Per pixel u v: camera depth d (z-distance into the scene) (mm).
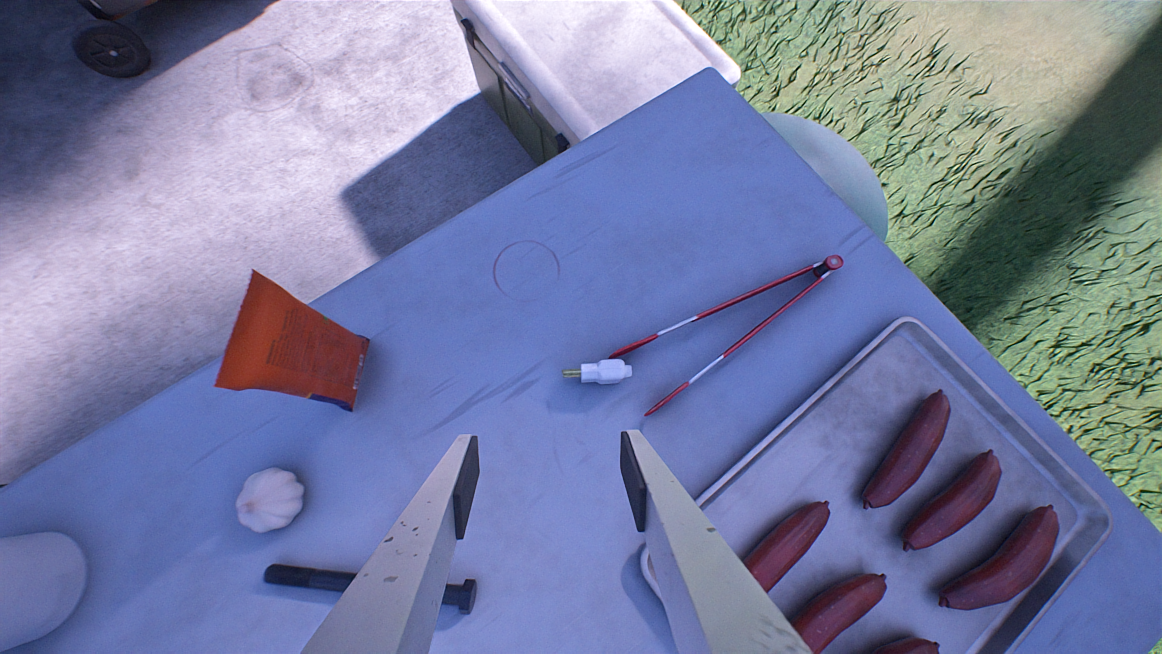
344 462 449
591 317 495
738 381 477
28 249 1300
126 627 407
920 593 423
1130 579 429
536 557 428
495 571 424
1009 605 420
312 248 1313
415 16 1560
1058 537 438
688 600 86
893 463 431
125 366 1210
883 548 433
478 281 504
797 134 907
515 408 466
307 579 405
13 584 362
